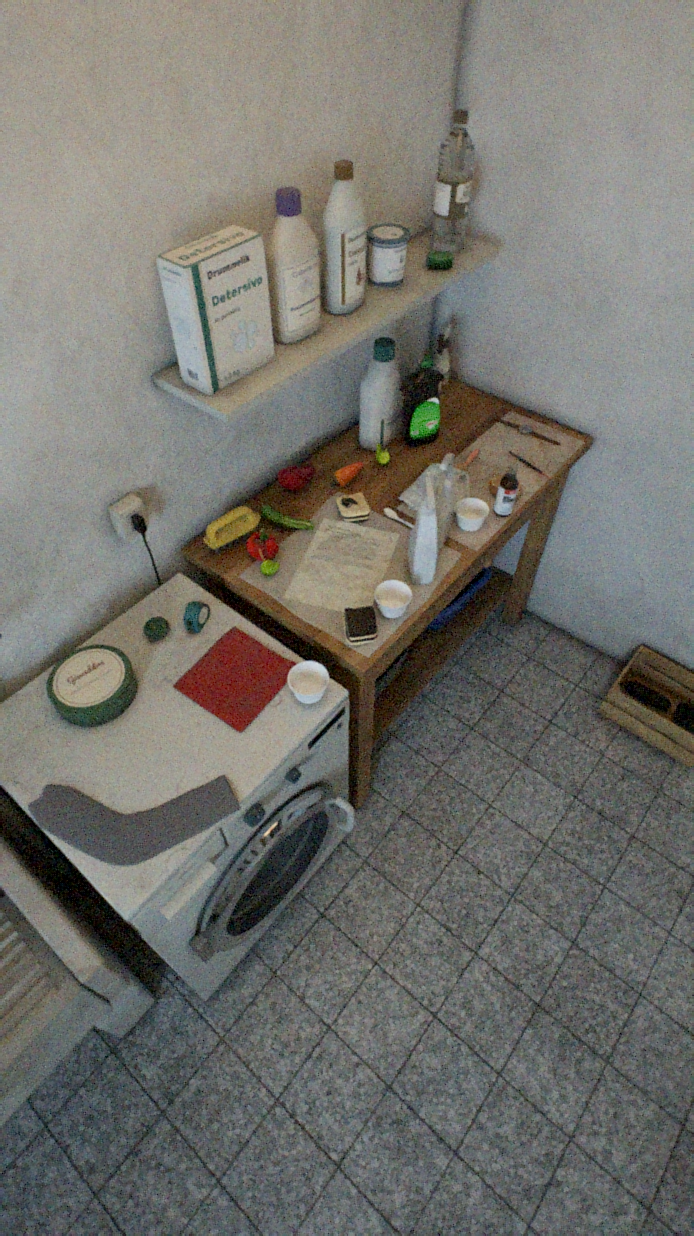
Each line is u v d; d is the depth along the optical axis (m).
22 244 1.030
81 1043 1.714
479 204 1.785
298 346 1.419
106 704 1.317
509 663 2.485
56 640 1.512
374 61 1.392
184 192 1.202
